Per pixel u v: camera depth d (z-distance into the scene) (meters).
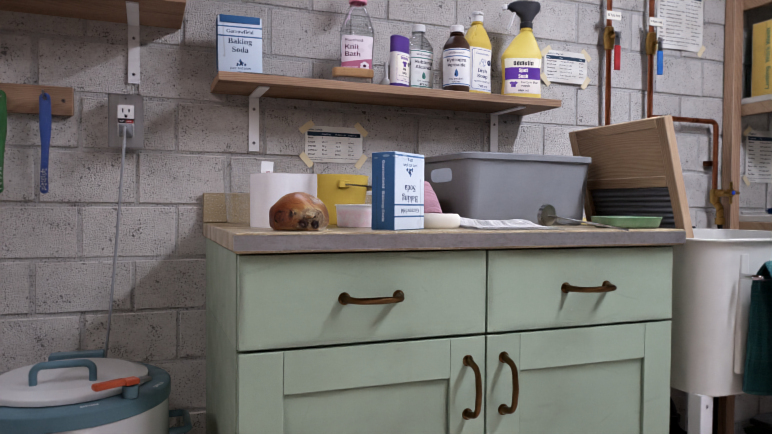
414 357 1.059
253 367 0.958
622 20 1.868
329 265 0.999
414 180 1.097
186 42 1.413
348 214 1.203
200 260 1.438
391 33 1.595
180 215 1.419
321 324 0.996
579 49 1.811
